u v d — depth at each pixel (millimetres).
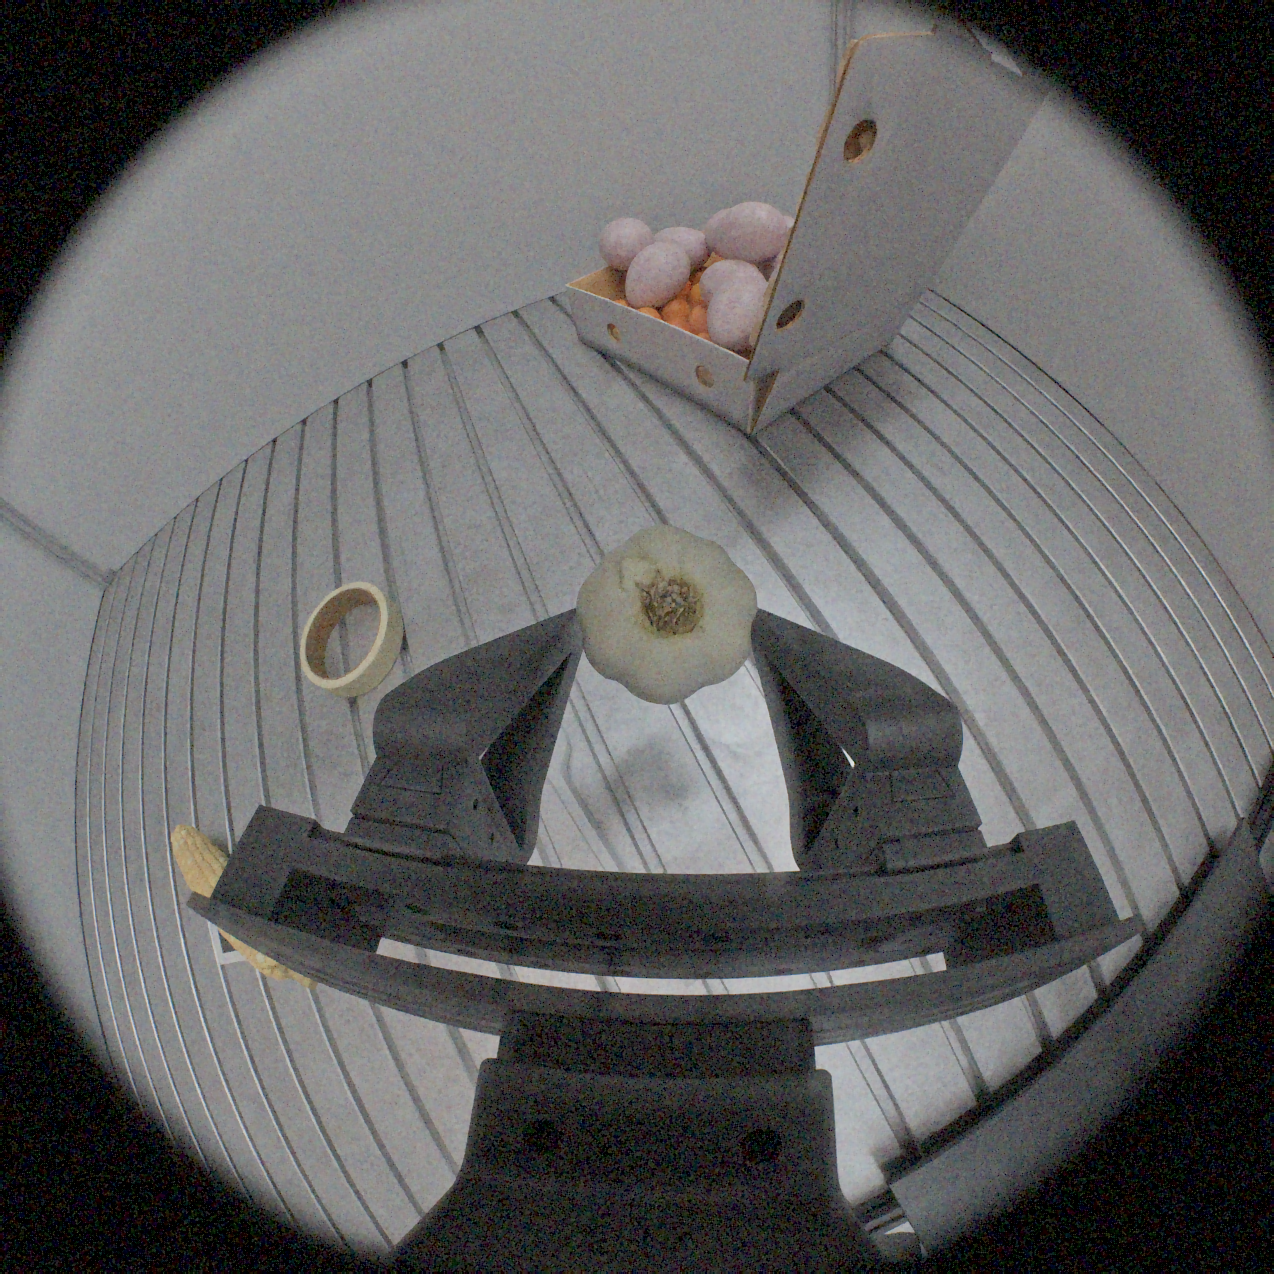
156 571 447
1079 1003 158
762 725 276
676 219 503
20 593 295
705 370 373
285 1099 181
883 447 358
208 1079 180
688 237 390
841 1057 183
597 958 71
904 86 94
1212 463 231
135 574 459
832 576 312
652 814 262
